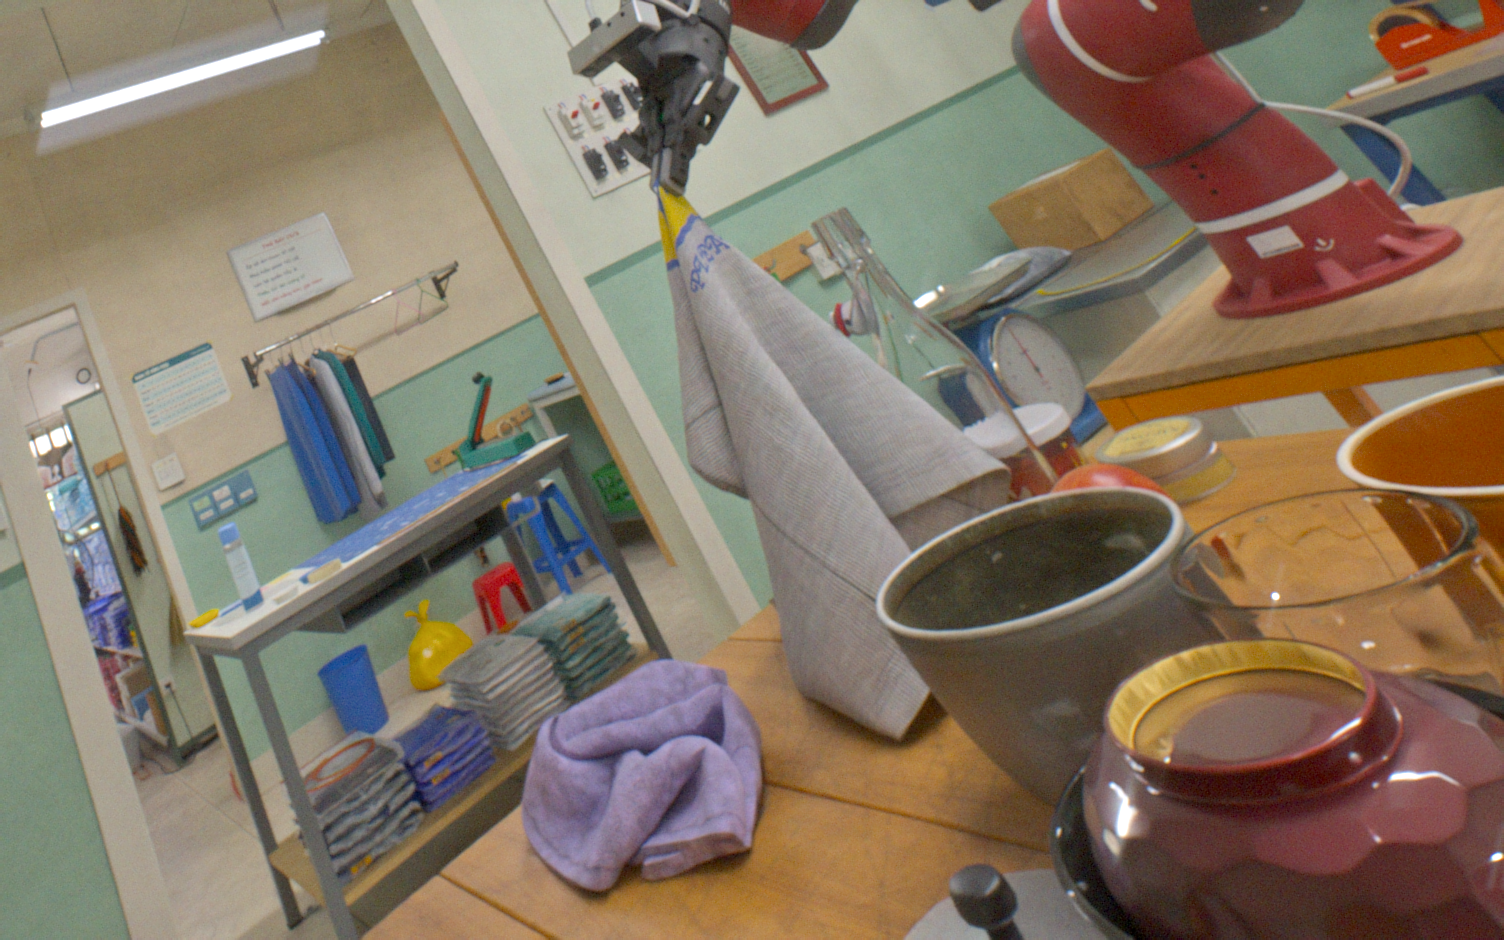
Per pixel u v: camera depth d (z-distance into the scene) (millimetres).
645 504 2216
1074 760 455
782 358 749
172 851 4214
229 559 3042
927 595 574
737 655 826
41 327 11114
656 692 710
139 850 1537
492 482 3139
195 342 5118
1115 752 352
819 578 650
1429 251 1007
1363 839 287
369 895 2959
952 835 508
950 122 2860
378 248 5678
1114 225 2428
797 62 2774
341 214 5707
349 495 4534
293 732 4462
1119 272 2017
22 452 1735
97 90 3686
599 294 2239
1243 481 710
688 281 761
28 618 1630
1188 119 1116
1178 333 1144
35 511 1700
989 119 2917
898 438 703
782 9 991
